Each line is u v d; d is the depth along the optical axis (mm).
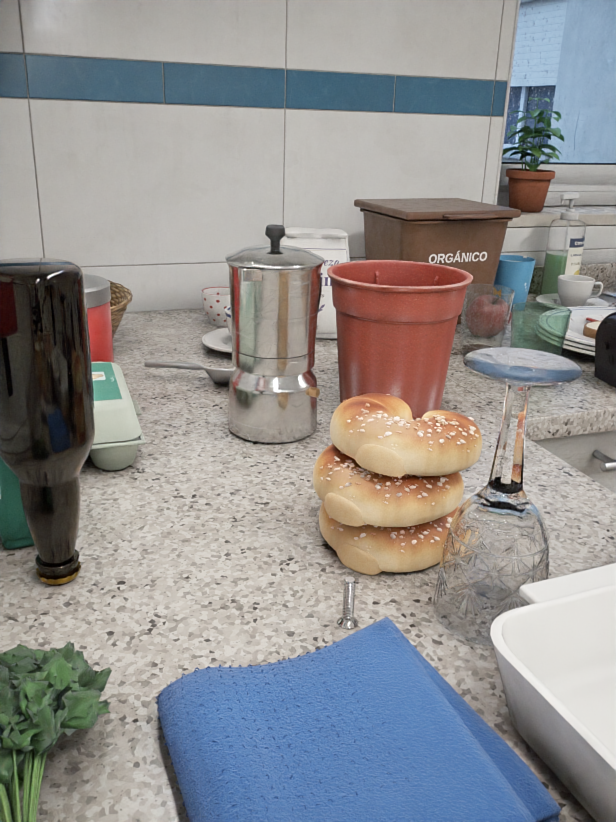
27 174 1181
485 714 455
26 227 1207
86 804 388
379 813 361
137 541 622
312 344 802
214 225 1312
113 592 556
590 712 450
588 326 1185
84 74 1162
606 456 1000
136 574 578
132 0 1151
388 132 1366
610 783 356
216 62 1223
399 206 1233
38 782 367
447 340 864
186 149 1252
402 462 551
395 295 810
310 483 729
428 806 366
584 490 736
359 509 566
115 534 631
